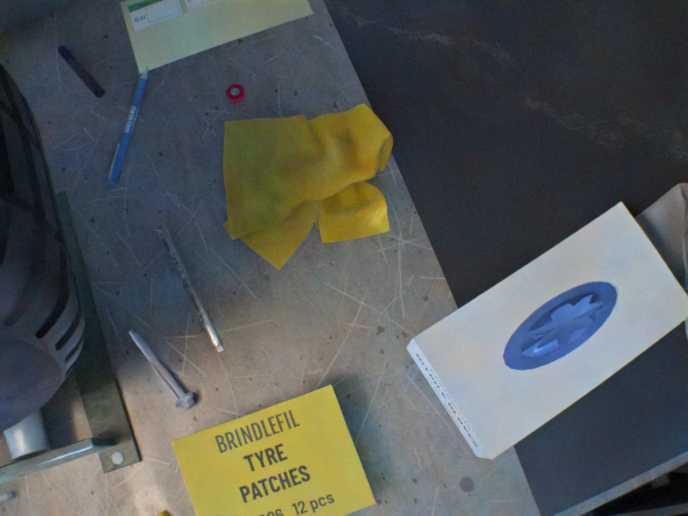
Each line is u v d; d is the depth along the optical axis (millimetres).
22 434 567
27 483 617
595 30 731
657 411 620
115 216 686
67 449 564
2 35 751
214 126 709
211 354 647
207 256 672
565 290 583
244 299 660
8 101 342
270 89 719
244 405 634
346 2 745
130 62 733
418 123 703
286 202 662
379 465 617
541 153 692
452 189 683
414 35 731
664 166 686
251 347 648
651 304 577
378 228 672
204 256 672
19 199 318
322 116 706
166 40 739
